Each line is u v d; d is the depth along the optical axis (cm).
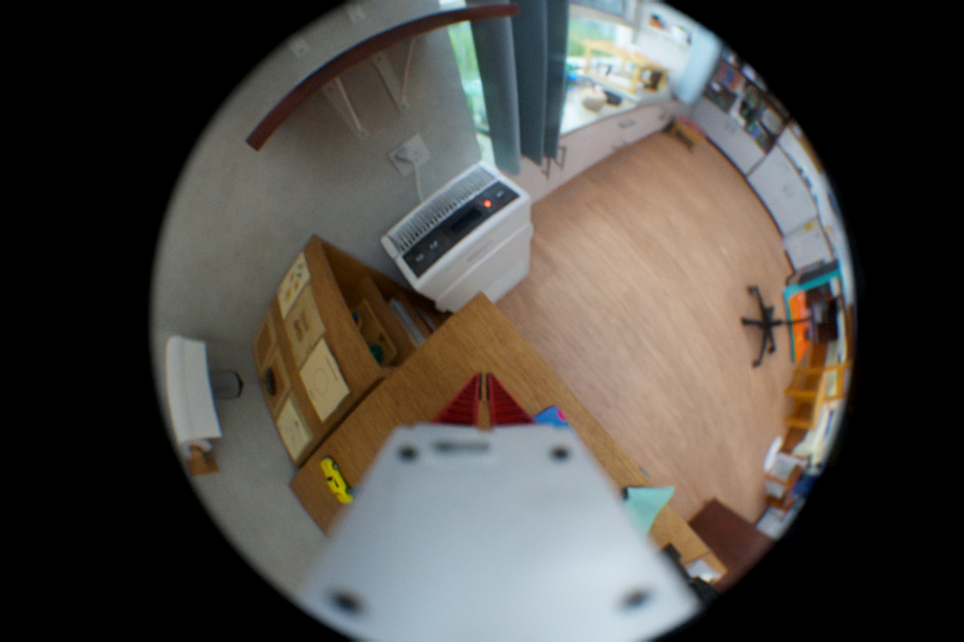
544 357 93.3
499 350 21.0
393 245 46.5
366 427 21.1
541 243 101.2
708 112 72.0
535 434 6.9
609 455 18.1
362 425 21.1
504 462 5.4
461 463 5.2
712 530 39.2
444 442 6.2
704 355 83.6
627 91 58.9
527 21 10.7
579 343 92.6
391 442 5.8
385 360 49.0
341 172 29.9
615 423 85.1
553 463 5.3
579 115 61.7
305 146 18.9
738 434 69.9
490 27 11.3
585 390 89.2
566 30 11.8
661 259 93.9
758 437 63.8
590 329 93.0
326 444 21.2
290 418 27.0
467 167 54.3
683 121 82.8
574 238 100.0
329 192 31.2
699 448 74.9
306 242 35.0
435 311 101.3
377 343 49.8
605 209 101.0
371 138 28.4
